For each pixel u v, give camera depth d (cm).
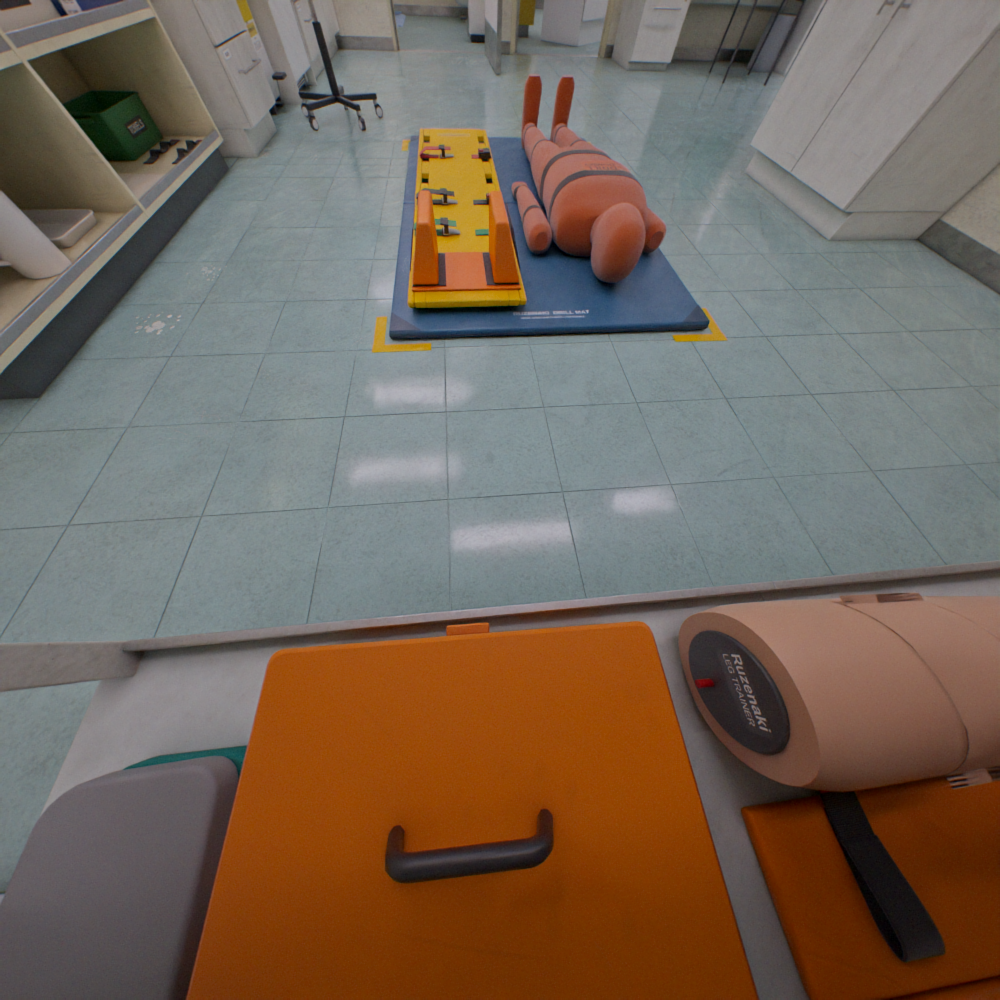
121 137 120.5
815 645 22.9
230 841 19.4
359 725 22.3
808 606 27.1
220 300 100.7
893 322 105.7
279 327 95.0
